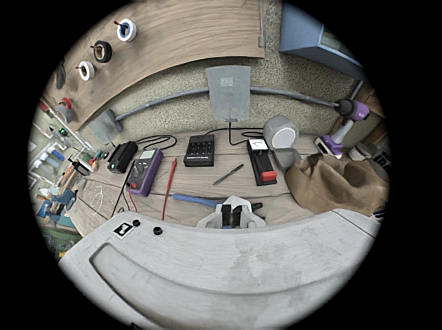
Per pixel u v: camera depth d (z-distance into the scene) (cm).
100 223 19.9
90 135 42.0
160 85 25.8
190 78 24.5
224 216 8.6
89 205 24.8
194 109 34.5
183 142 37.9
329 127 27.0
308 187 17.0
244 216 7.7
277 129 22.2
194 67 21.5
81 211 22.7
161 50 14.1
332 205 14.1
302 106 25.0
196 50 15.0
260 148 26.9
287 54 13.2
